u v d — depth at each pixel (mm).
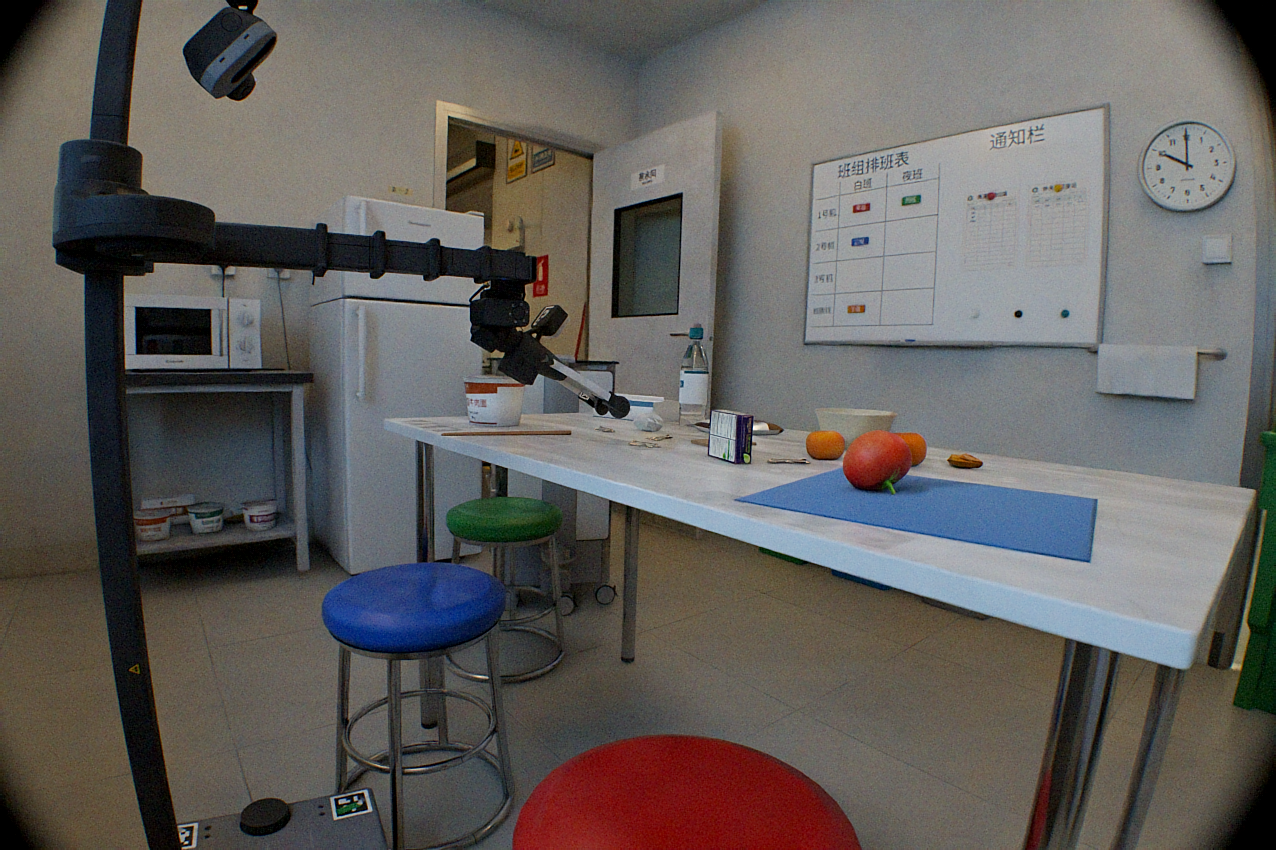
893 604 2344
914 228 2481
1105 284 1964
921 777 1305
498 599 1138
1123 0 1807
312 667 1709
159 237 557
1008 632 2078
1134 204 1879
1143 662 1809
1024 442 2212
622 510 3556
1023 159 2133
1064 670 428
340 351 2313
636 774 637
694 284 3058
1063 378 2097
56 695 1403
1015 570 444
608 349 3580
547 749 1398
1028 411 2196
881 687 1712
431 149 3016
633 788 614
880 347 2644
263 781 1207
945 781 1288
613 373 2079
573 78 3465
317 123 2673
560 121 3446
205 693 1518
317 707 1508
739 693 1674
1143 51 1790
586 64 3506
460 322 2525
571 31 3361
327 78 2671
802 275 2929
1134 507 669
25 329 2086
